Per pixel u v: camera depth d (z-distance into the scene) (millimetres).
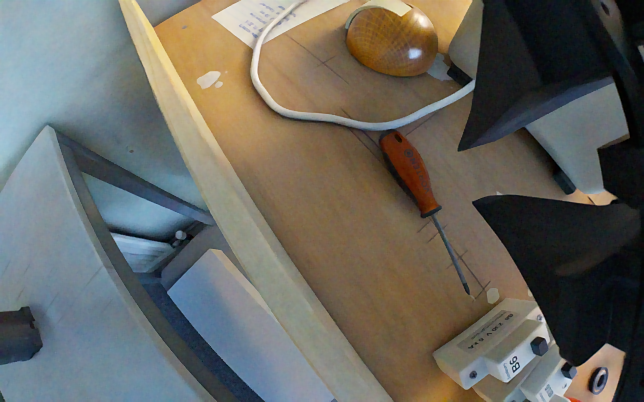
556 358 110
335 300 180
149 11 255
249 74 228
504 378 106
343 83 222
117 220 618
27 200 212
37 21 153
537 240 57
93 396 161
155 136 479
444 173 199
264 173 204
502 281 177
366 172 201
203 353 988
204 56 238
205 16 257
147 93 378
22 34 149
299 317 113
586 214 55
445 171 200
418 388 161
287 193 199
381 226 191
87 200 240
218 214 125
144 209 671
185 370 180
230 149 210
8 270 192
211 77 229
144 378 168
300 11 249
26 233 202
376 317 176
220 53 238
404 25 183
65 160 242
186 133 137
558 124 151
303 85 223
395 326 174
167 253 891
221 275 753
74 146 285
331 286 183
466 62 188
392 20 184
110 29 238
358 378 106
